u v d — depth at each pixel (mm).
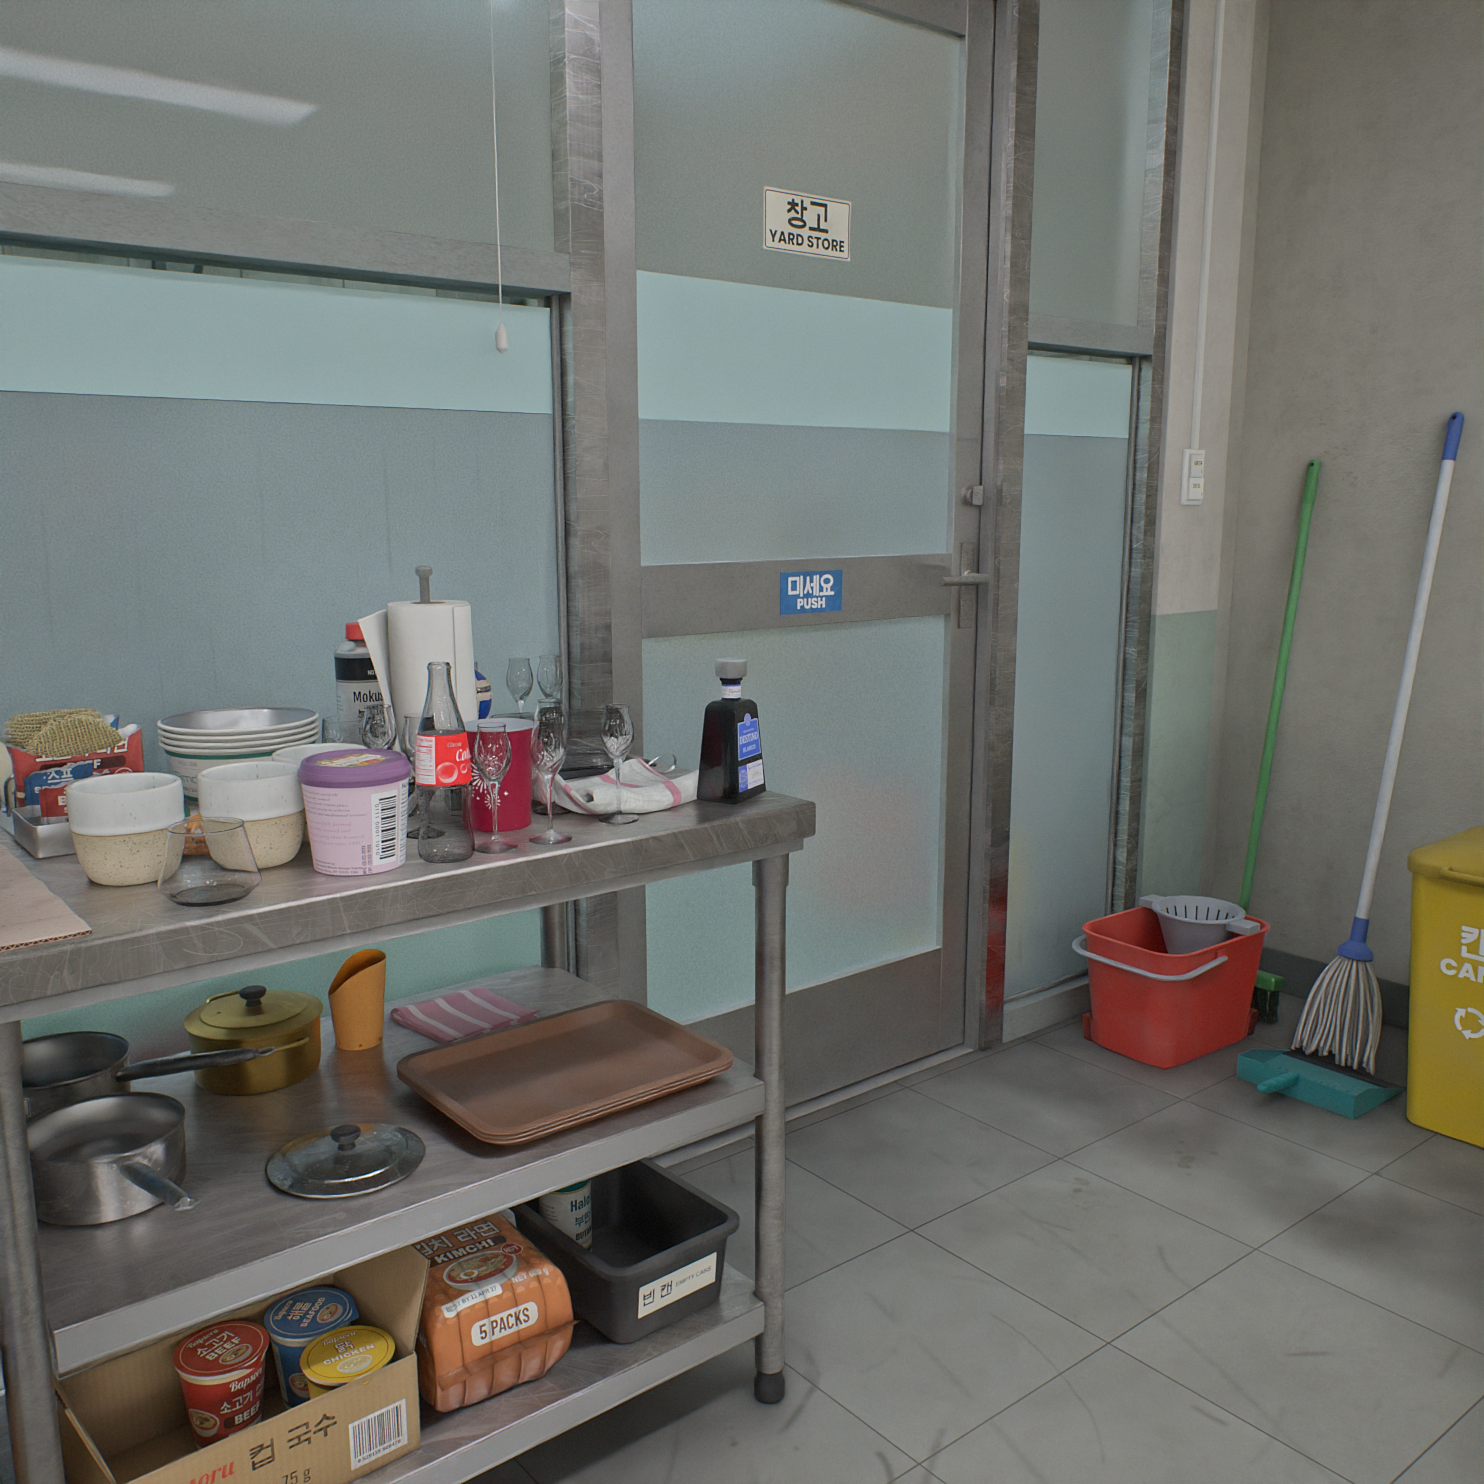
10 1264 1199
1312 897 3297
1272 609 3290
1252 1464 1737
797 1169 2499
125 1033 3136
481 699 1895
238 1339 1547
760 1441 1780
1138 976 2920
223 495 5135
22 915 1233
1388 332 2998
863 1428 1805
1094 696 3729
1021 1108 2746
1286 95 3114
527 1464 1738
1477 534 2903
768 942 1730
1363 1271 2168
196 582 5118
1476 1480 1708
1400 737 2923
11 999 1147
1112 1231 2287
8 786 1627
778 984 1743
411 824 1594
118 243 1694
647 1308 1729
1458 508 2927
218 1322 1583
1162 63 2950
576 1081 1729
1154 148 2989
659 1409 1843
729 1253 2222
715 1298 1815
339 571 5463
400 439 5546
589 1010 1924
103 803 1306
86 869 1336
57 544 4799
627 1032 1887
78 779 1479
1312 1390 1880
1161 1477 1714
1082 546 3702
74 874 1384
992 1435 1791
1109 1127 2663
